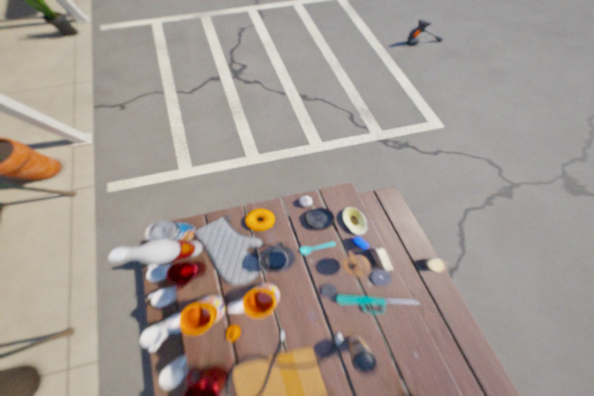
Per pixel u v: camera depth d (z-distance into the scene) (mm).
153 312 879
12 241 1395
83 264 1343
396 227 1016
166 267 864
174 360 819
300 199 730
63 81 1928
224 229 698
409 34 2047
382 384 570
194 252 652
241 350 597
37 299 1269
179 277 636
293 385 565
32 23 2235
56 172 1565
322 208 723
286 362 584
